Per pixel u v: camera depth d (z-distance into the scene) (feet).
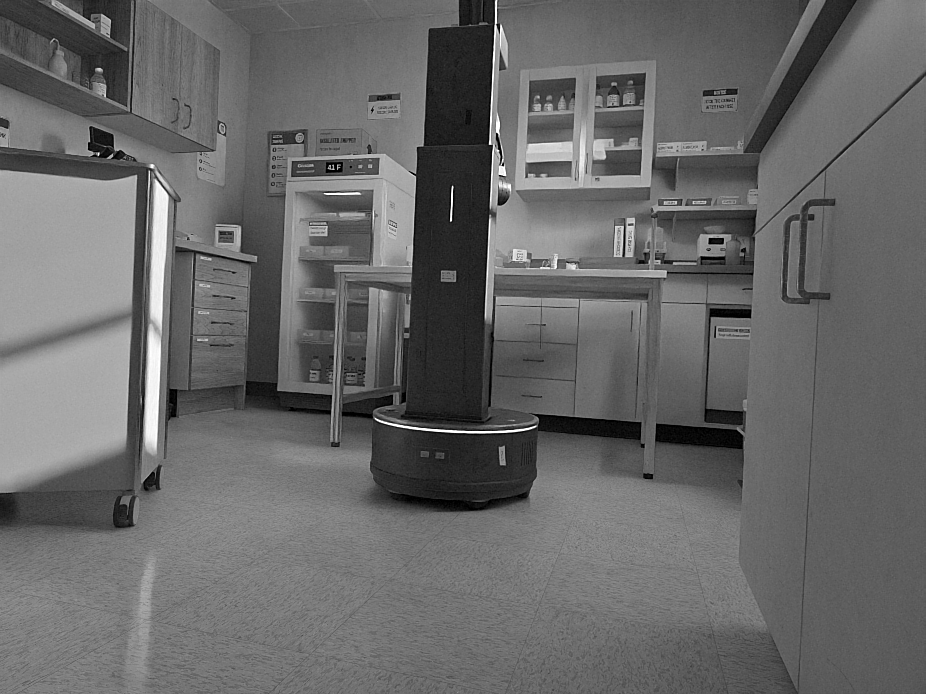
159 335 5.579
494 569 4.349
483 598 3.859
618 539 5.139
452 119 5.981
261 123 14.501
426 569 4.291
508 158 12.856
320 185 11.684
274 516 5.331
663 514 5.960
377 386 11.560
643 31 12.109
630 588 4.124
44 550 4.315
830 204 2.189
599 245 12.338
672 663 3.177
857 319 1.899
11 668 2.857
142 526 4.913
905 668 1.459
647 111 11.099
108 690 2.722
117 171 4.807
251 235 14.573
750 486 3.489
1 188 4.589
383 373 11.757
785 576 2.613
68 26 9.189
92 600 3.584
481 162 5.867
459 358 5.911
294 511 5.502
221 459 7.483
